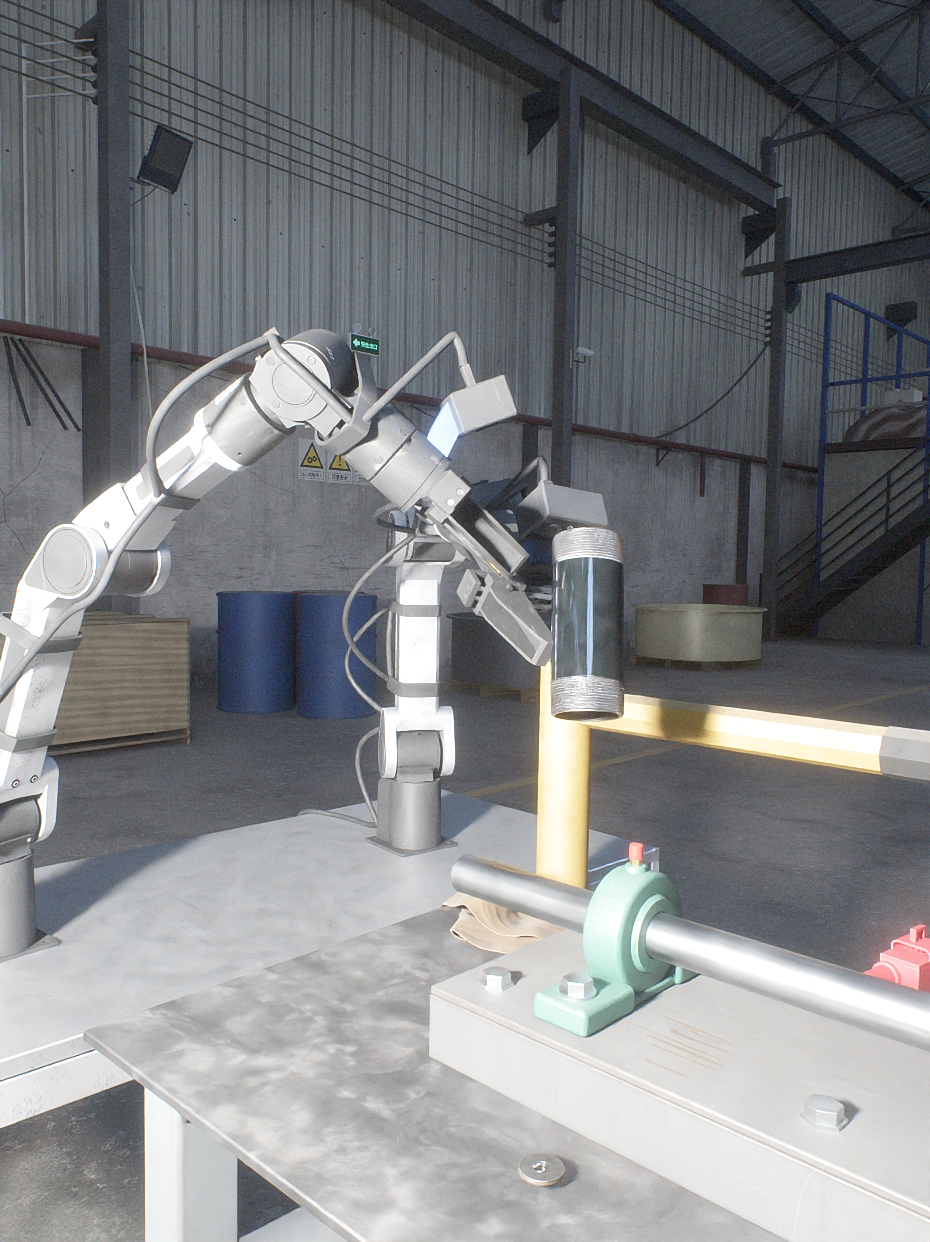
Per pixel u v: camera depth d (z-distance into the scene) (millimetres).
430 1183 537
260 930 994
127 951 936
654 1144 549
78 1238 1668
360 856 1245
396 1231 498
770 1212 501
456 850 1278
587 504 854
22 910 922
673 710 979
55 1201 1762
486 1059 636
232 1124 589
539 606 883
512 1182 539
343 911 1051
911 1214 453
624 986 634
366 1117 599
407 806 1262
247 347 732
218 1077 642
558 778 1070
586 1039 598
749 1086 548
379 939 878
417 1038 699
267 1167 549
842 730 864
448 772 1283
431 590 1262
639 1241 494
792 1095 539
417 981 793
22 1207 1744
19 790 914
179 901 1073
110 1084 795
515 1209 517
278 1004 748
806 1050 590
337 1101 616
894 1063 576
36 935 961
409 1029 712
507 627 840
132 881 1136
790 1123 512
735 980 601
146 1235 711
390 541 1212
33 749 909
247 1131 583
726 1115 519
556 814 1073
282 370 731
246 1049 679
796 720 899
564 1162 558
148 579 867
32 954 925
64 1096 769
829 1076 560
